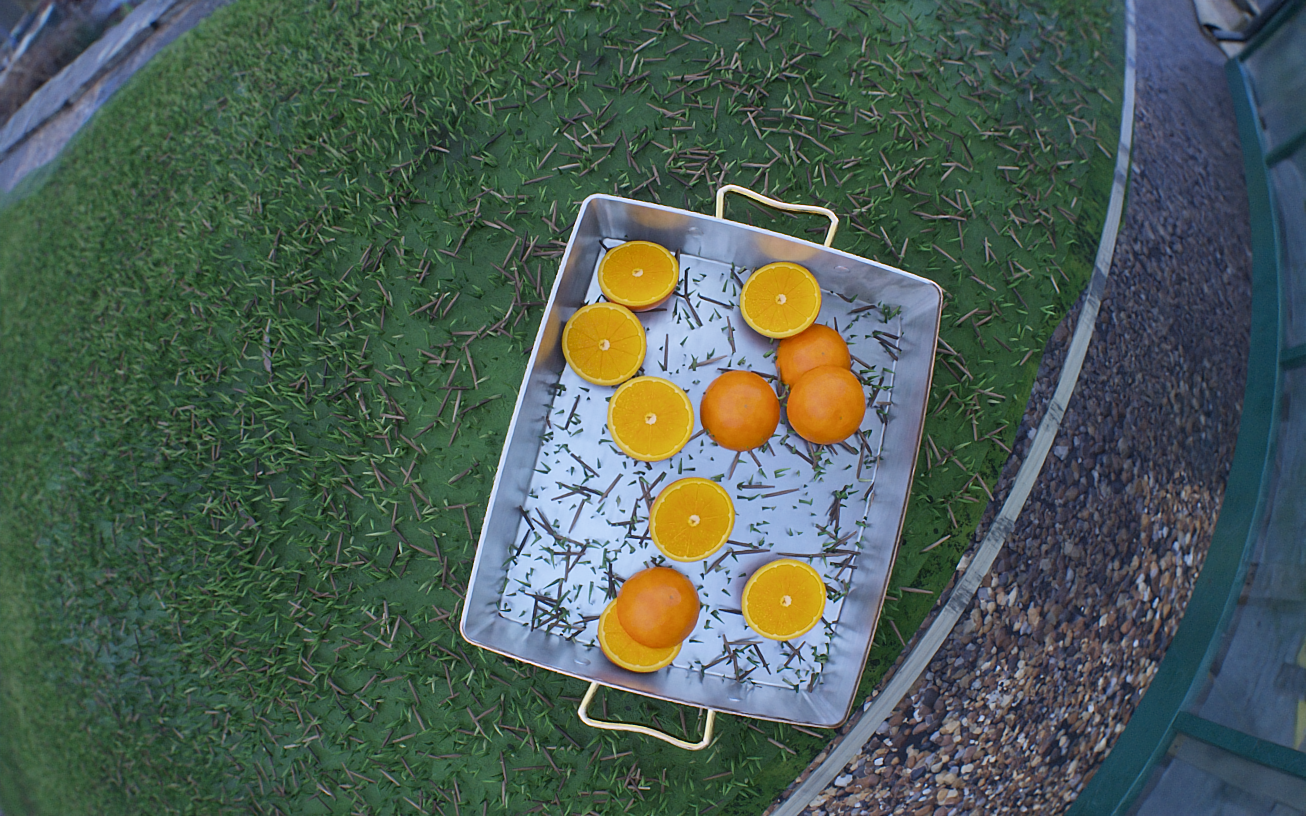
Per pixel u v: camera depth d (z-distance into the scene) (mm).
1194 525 436
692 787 421
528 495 470
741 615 460
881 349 492
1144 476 455
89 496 509
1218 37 510
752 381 464
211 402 496
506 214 531
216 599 475
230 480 500
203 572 484
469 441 496
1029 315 491
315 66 580
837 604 456
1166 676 383
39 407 531
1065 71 544
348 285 514
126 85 686
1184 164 523
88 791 404
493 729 448
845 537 460
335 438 500
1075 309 492
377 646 467
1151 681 405
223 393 508
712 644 456
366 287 527
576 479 485
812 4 570
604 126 541
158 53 690
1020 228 496
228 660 459
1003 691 430
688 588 431
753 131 536
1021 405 479
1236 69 514
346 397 504
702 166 523
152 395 516
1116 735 399
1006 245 505
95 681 448
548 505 483
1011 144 527
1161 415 464
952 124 533
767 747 437
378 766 434
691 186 520
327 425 495
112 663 453
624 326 461
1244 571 344
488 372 505
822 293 503
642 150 537
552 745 446
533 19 583
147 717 437
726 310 504
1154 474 454
